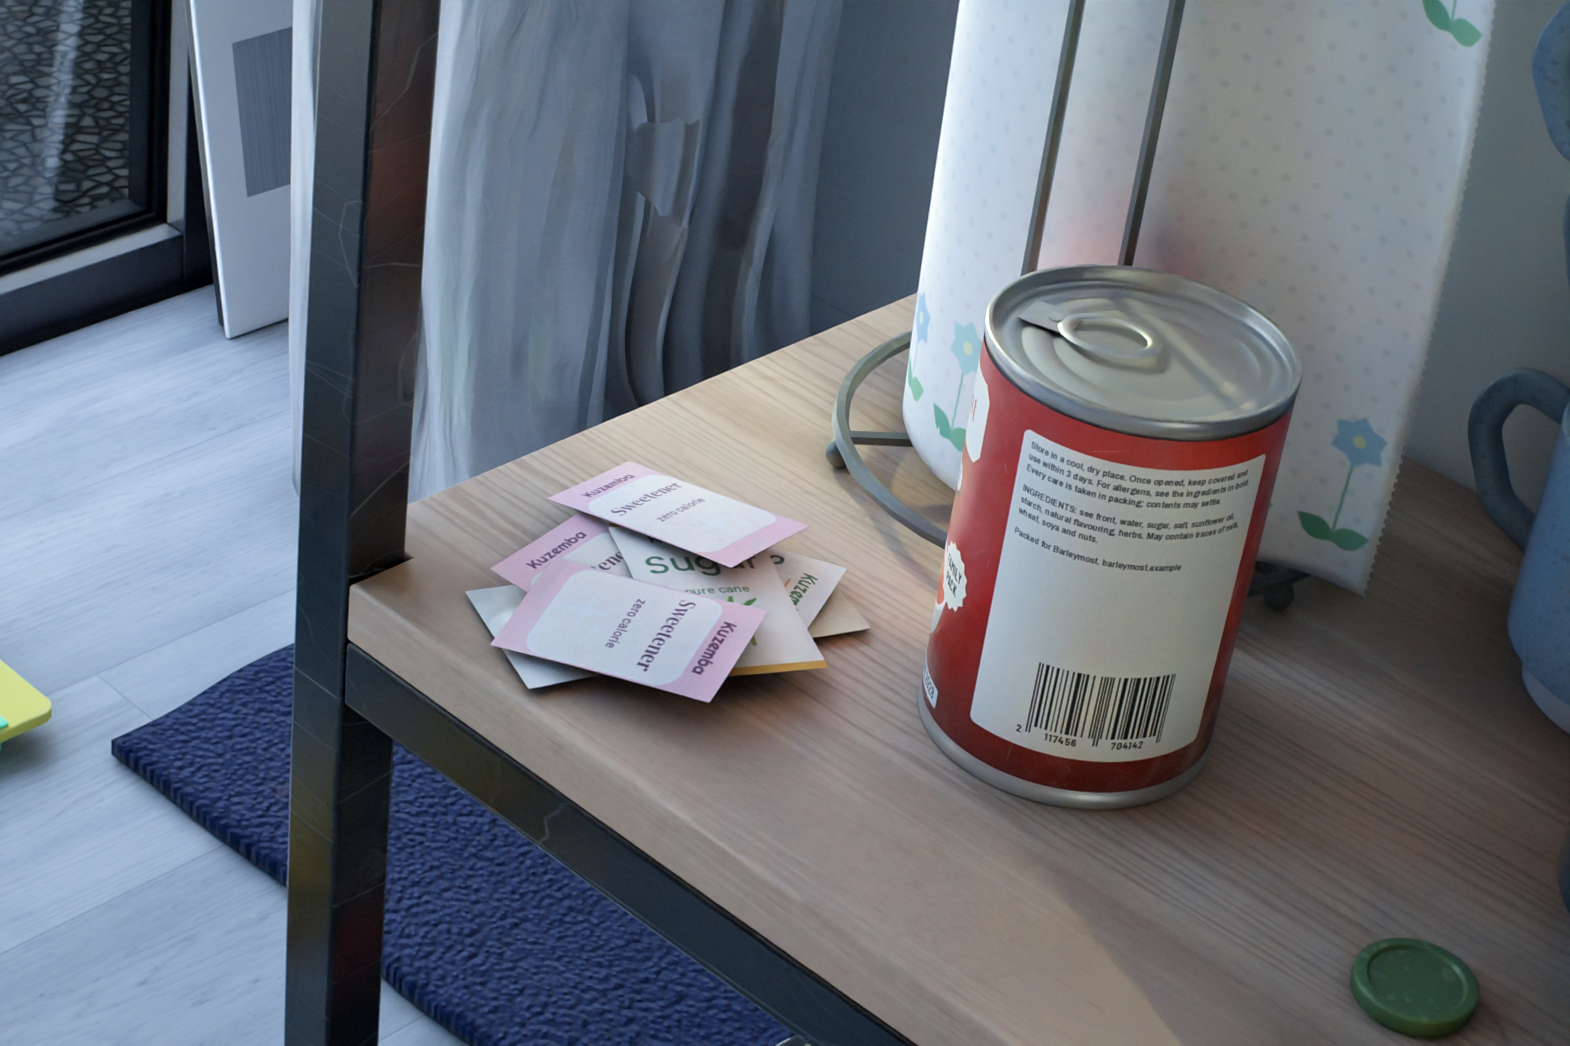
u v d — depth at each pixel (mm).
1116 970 647
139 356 2128
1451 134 676
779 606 737
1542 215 811
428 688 731
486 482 789
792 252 1931
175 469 2003
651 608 725
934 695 710
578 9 1640
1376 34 679
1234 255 727
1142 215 708
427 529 766
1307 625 777
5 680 1733
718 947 682
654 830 685
